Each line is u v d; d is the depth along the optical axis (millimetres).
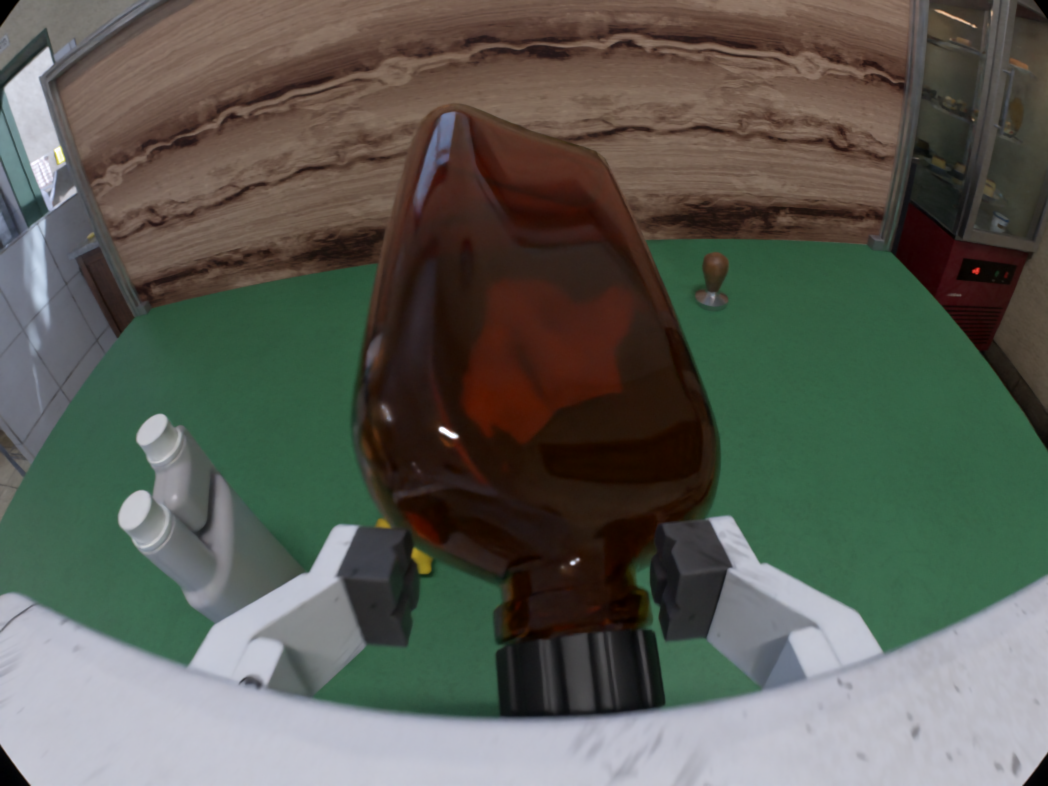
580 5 615
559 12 626
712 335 689
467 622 421
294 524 515
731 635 72
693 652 373
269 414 659
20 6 845
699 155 793
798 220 864
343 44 650
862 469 483
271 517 523
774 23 594
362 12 611
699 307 742
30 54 1088
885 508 438
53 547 477
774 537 444
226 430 643
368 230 912
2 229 1559
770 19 590
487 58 686
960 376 562
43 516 523
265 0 565
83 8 993
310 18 606
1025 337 1278
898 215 790
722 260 684
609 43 661
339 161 808
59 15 966
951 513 408
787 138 747
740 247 880
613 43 660
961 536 383
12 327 1109
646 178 833
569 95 731
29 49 1029
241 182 817
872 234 861
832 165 769
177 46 588
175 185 799
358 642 77
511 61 690
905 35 539
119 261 902
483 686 372
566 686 70
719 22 612
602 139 786
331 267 968
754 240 900
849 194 806
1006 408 497
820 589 391
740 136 758
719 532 81
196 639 399
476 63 692
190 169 780
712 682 348
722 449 537
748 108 718
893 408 541
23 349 1175
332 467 575
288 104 717
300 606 65
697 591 74
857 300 727
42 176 2740
